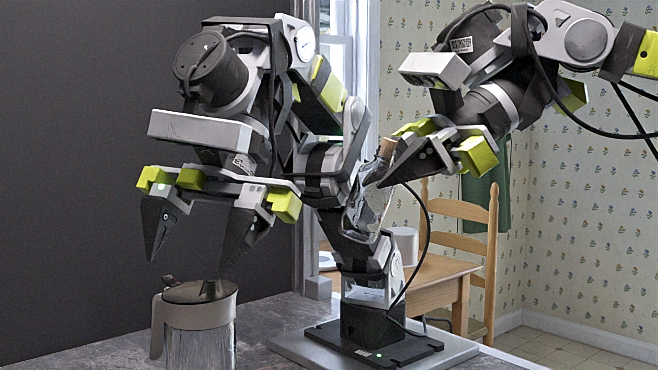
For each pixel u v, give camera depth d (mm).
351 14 2564
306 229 1229
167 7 1033
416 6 2698
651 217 3035
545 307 3485
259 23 608
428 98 2821
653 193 3018
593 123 3193
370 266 915
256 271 1212
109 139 995
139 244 1048
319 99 730
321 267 1988
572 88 628
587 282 3298
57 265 964
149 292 1070
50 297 963
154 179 631
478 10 617
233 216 574
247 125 564
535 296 3523
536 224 3475
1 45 879
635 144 3056
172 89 1055
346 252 907
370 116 817
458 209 2412
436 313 2466
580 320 3346
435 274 1972
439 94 615
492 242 2294
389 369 880
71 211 969
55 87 933
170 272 1092
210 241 1137
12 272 923
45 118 928
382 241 904
